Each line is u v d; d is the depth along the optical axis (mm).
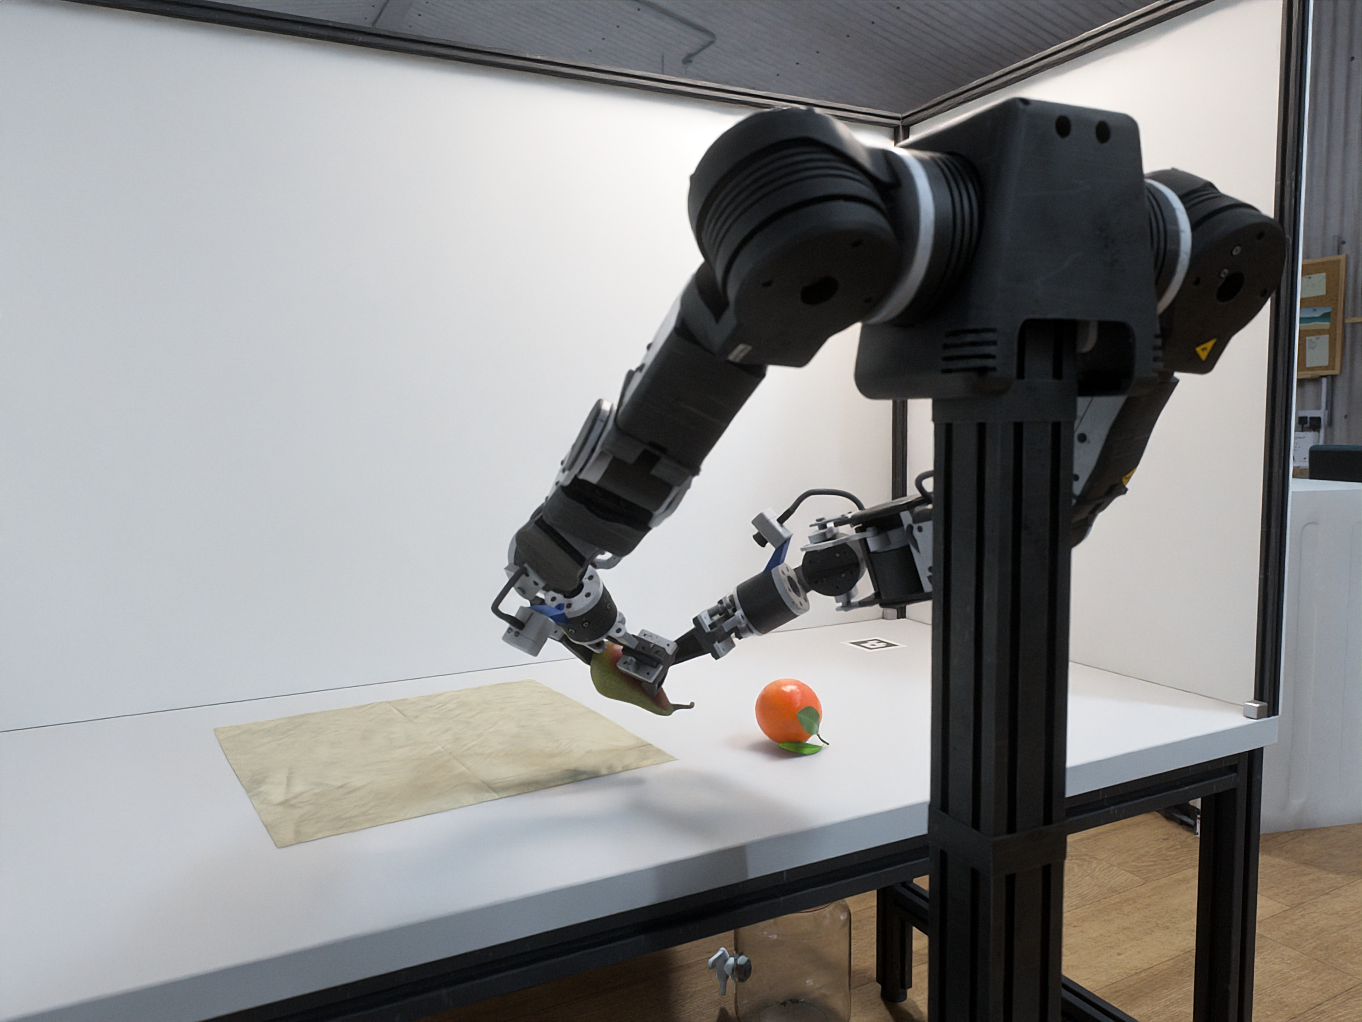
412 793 966
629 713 1225
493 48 1370
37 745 1132
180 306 1237
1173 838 2479
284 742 1128
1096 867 2326
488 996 759
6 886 782
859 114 1660
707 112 1548
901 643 1586
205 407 1259
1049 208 545
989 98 1538
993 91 1525
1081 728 1141
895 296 545
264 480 1297
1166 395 709
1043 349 590
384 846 847
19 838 874
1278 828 2506
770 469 1652
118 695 1239
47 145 1161
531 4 6368
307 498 1323
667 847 837
